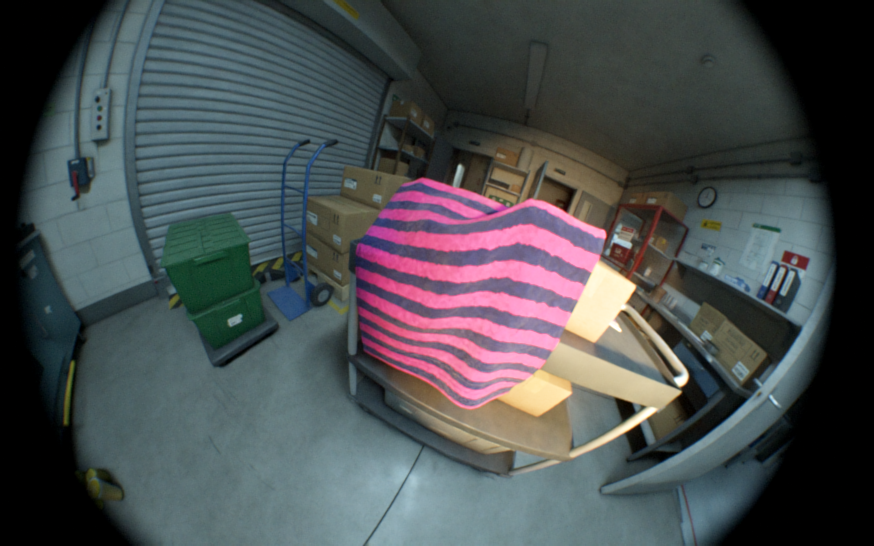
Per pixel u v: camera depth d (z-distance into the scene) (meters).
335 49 0.968
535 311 0.206
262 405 0.506
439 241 0.248
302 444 0.446
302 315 1.108
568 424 0.341
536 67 1.201
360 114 1.716
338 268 1.286
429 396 0.412
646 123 0.909
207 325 0.444
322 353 0.918
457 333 0.268
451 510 0.326
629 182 2.134
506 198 3.580
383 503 0.326
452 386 0.269
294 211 1.600
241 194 1.019
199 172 0.628
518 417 0.376
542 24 0.633
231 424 0.344
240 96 0.622
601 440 0.196
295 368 0.762
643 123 0.949
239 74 0.511
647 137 1.079
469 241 0.222
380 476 0.433
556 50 0.855
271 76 0.718
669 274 1.030
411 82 2.123
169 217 0.512
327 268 1.352
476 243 0.217
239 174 0.938
